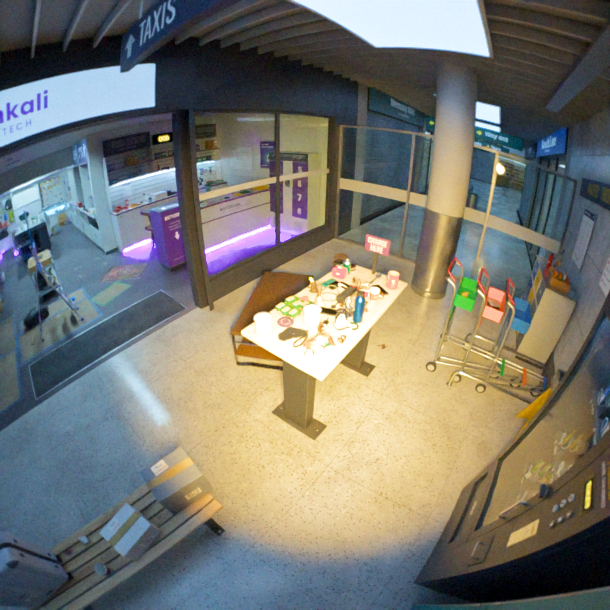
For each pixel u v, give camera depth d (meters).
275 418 2.325
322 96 3.917
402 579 1.095
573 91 1.226
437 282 3.799
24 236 5.075
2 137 0.959
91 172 4.281
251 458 1.983
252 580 1.136
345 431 2.215
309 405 2.077
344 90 4.275
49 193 7.374
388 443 2.092
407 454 1.985
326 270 4.609
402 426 2.226
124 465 1.749
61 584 0.492
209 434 2.141
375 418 2.316
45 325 3.155
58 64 1.088
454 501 1.557
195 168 2.687
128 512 0.998
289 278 3.452
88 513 1.278
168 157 5.605
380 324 3.448
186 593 0.966
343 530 1.481
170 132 5.296
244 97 2.873
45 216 6.601
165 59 1.787
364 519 1.544
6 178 3.682
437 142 2.966
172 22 0.636
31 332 2.979
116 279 4.339
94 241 5.764
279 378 2.720
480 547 0.715
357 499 1.688
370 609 0.926
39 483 1.303
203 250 3.200
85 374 2.516
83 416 2.060
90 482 1.520
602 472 0.322
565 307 2.189
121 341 3.035
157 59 1.727
